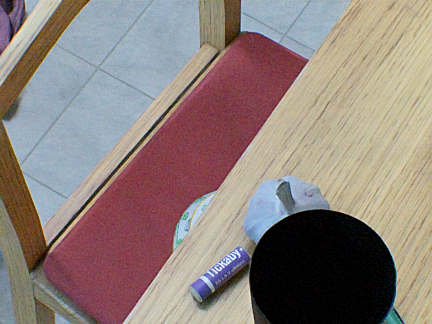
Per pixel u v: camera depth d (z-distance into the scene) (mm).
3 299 1704
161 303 916
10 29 1830
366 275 827
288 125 990
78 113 1843
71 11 1140
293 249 832
